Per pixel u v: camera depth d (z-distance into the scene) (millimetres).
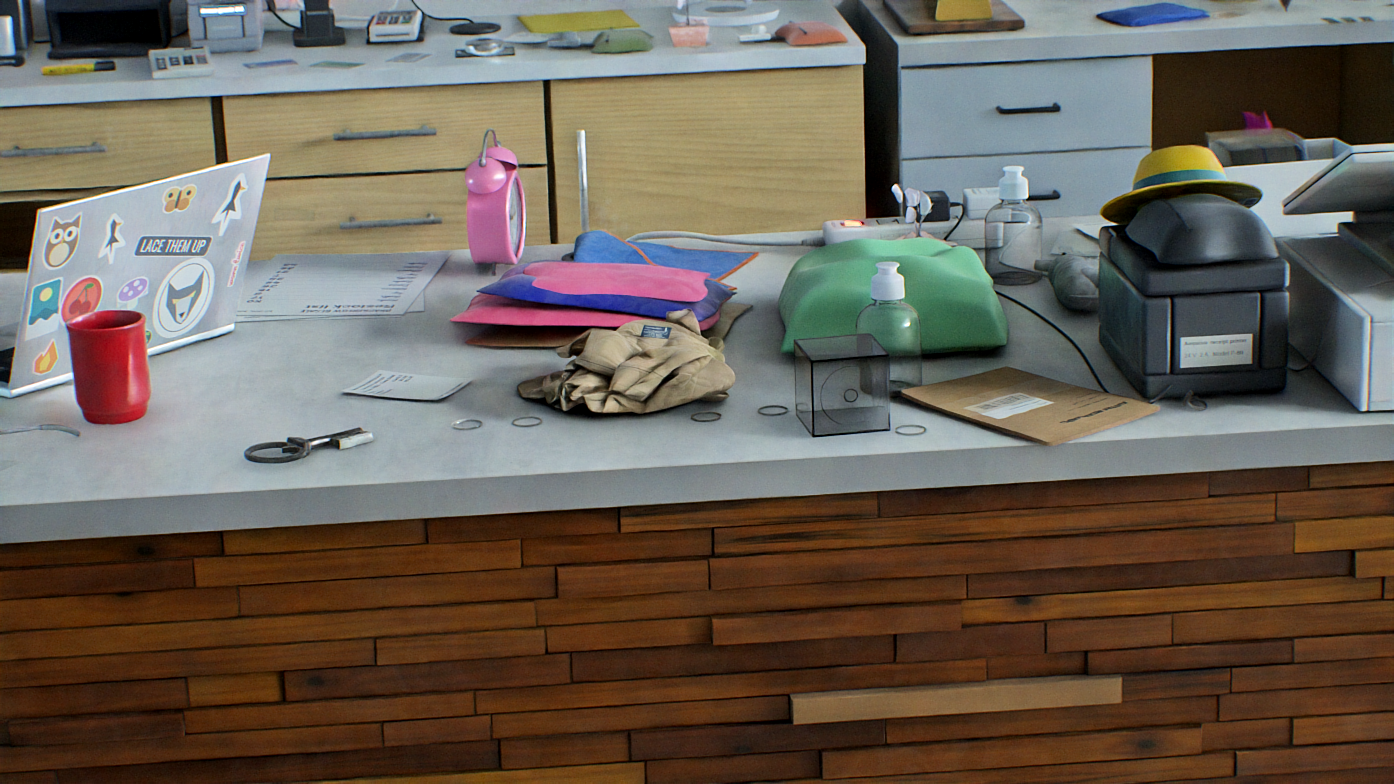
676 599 2722
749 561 2710
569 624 2721
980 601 2749
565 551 2700
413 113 4742
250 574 2676
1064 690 2768
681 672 2745
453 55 4795
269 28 5090
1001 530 2726
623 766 2765
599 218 4818
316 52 4870
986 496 2711
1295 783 2829
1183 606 2768
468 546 2687
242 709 2714
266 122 4727
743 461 2667
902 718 2775
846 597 2735
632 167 4798
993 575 2741
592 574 2701
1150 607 2766
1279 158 3177
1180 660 2778
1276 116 5345
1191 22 4850
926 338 2956
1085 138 4845
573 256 3442
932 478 2686
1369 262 2893
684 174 4808
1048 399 2801
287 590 2688
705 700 2754
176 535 2664
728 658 2745
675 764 2769
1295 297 2930
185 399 2922
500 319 3048
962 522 2720
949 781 2794
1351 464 2742
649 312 3041
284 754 2737
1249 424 2718
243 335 3150
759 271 3339
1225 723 2806
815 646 2749
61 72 4751
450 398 2892
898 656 2757
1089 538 2731
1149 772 2808
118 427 2837
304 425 2822
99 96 4670
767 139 4803
